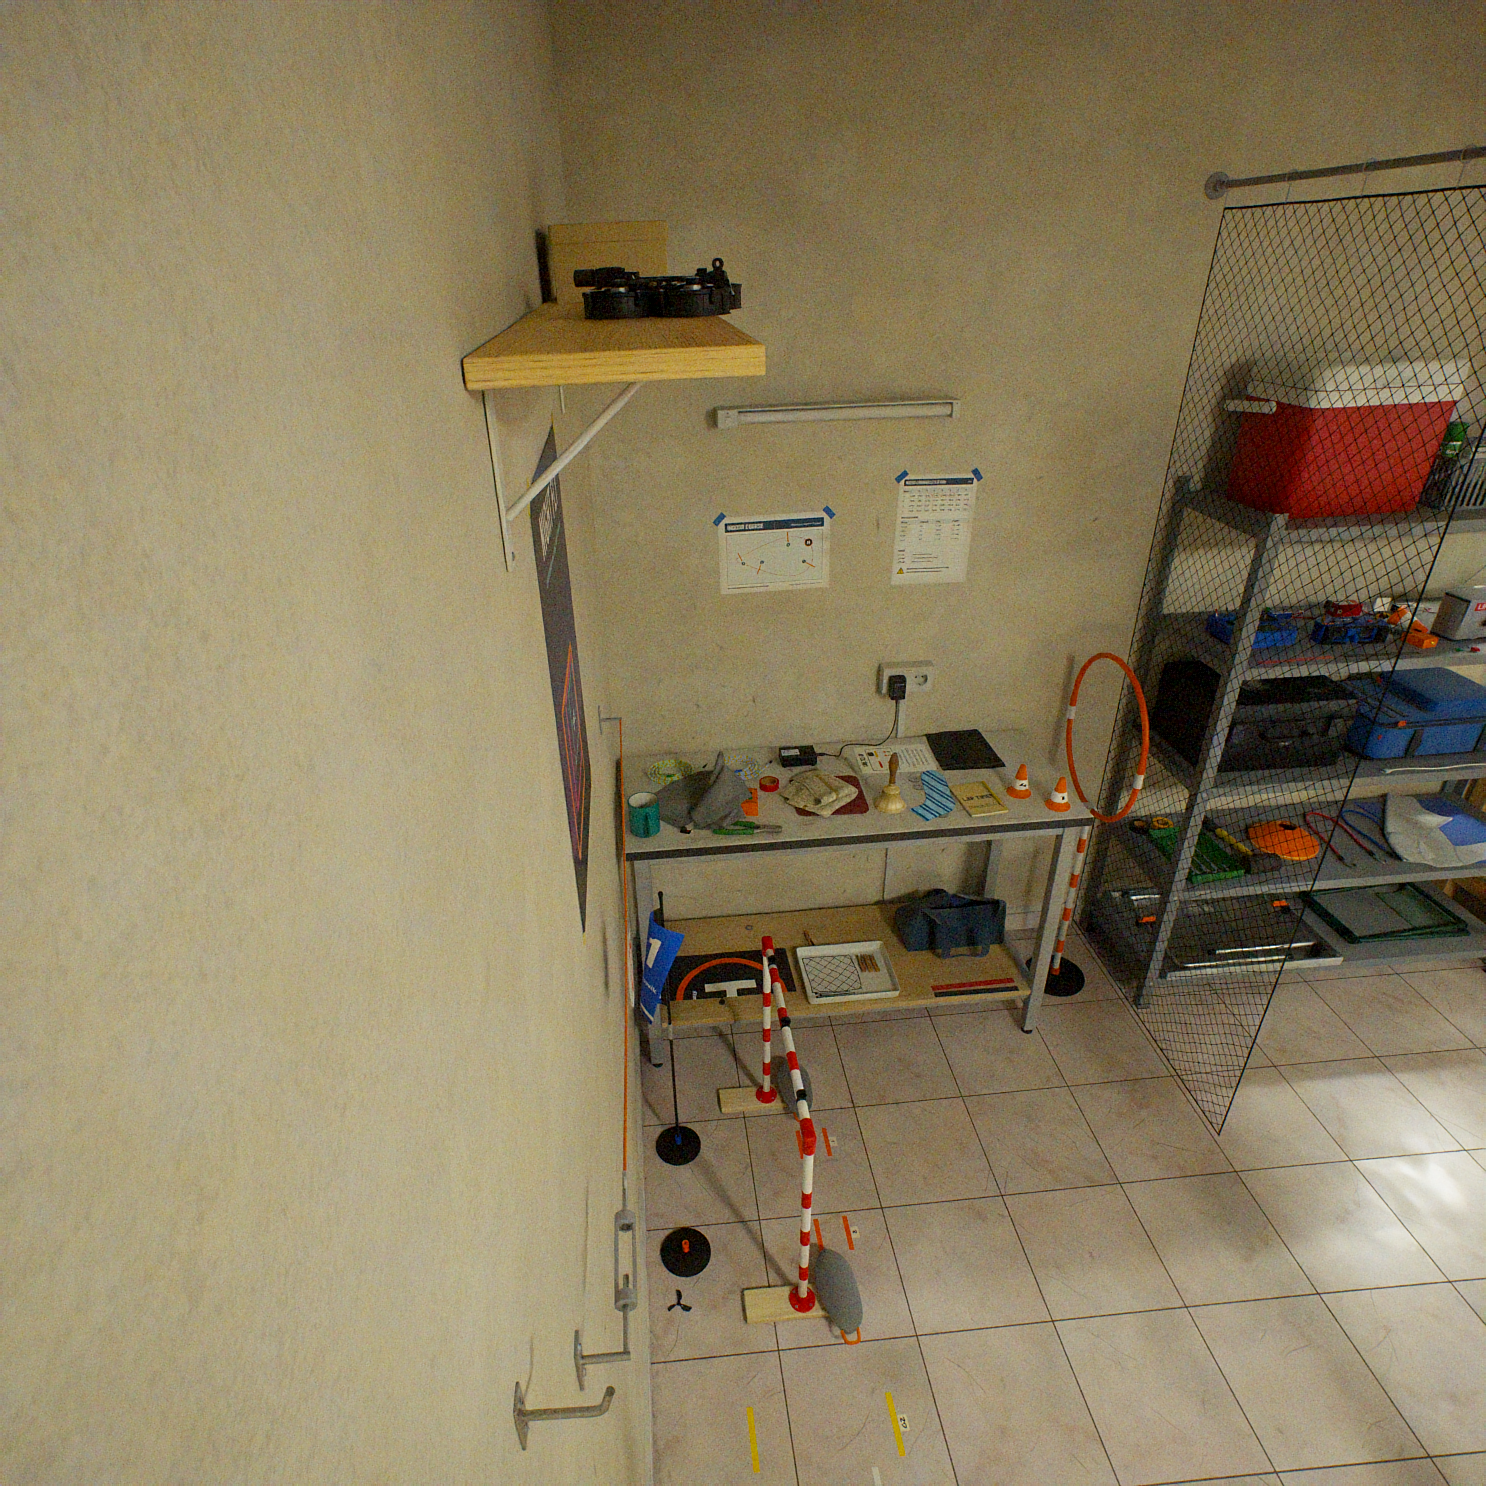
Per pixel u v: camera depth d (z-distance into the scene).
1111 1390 1.858
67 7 0.181
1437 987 2.805
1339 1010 2.737
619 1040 1.852
